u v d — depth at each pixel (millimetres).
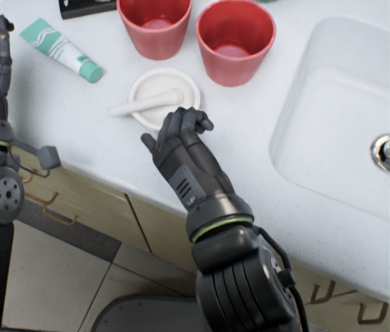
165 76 641
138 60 693
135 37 629
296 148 778
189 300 1136
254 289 353
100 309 1361
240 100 665
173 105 652
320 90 823
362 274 566
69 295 1377
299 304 378
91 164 626
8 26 540
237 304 355
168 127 466
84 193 893
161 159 448
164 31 599
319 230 589
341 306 843
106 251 1429
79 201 1004
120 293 1379
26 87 674
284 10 731
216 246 381
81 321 1347
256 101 664
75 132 645
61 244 1438
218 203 401
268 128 647
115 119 653
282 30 715
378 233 587
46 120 653
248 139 640
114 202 847
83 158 629
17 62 692
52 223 1465
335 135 791
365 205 738
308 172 761
